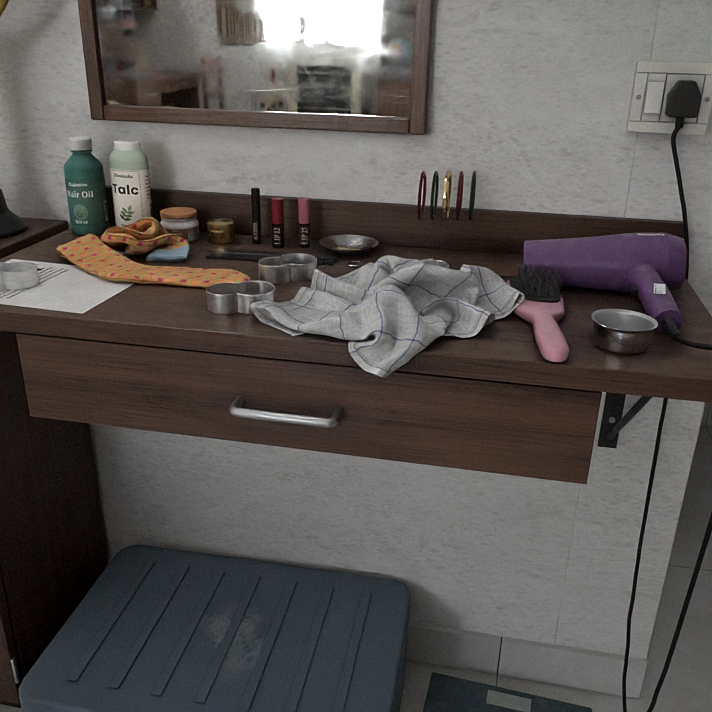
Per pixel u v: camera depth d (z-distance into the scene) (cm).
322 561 137.8
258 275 95.9
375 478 128.6
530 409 74.9
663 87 93.6
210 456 133.7
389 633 121.9
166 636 120.3
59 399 86.1
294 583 132.0
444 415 77.1
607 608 129.4
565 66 98.1
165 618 124.0
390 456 80.2
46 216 121.7
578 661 133.5
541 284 87.8
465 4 97.6
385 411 78.2
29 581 120.8
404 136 105.6
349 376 77.5
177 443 134.0
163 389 82.7
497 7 97.0
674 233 101.9
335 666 115.3
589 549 125.5
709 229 102.3
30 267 91.8
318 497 132.5
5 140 118.0
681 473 117.0
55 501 126.0
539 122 101.3
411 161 106.7
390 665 115.7
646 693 135.4
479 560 130.8
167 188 115.7
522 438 76.3
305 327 76.8
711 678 138.9
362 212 109.4
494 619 135.1
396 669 115.2
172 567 135.7
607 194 103.2
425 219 107.9
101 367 83.2
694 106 92.1
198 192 113.6
